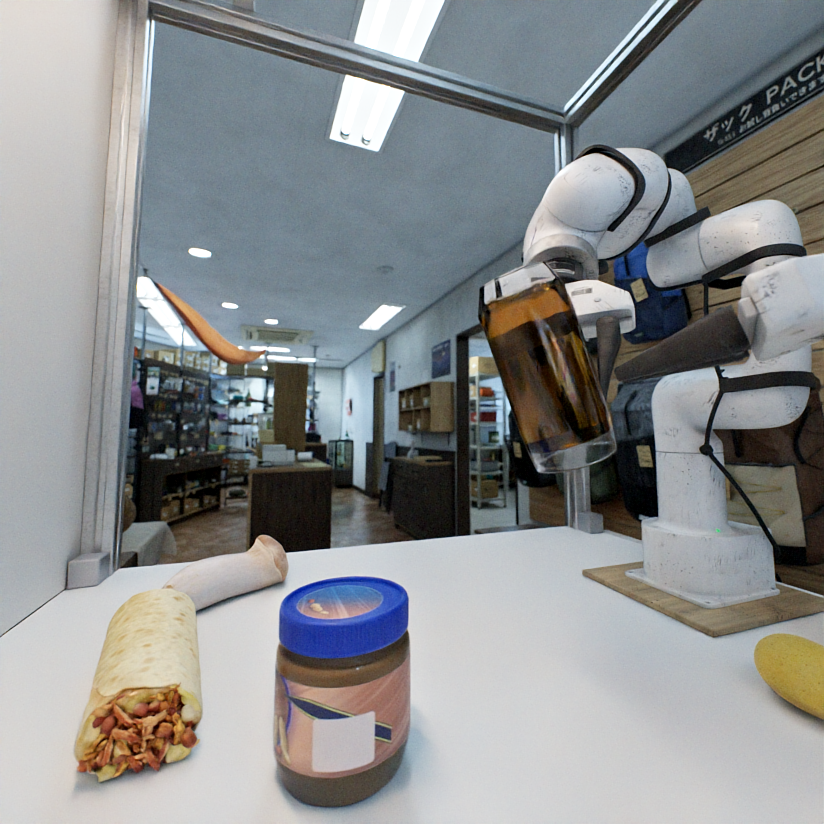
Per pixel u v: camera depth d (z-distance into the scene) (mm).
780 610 483
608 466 2134
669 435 565
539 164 2263
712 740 293
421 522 4033
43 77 488
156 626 345
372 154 2175
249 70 1665
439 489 4022
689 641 430
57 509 547
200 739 294
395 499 4792
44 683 359
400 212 2755
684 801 245
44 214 499
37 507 502
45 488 518
